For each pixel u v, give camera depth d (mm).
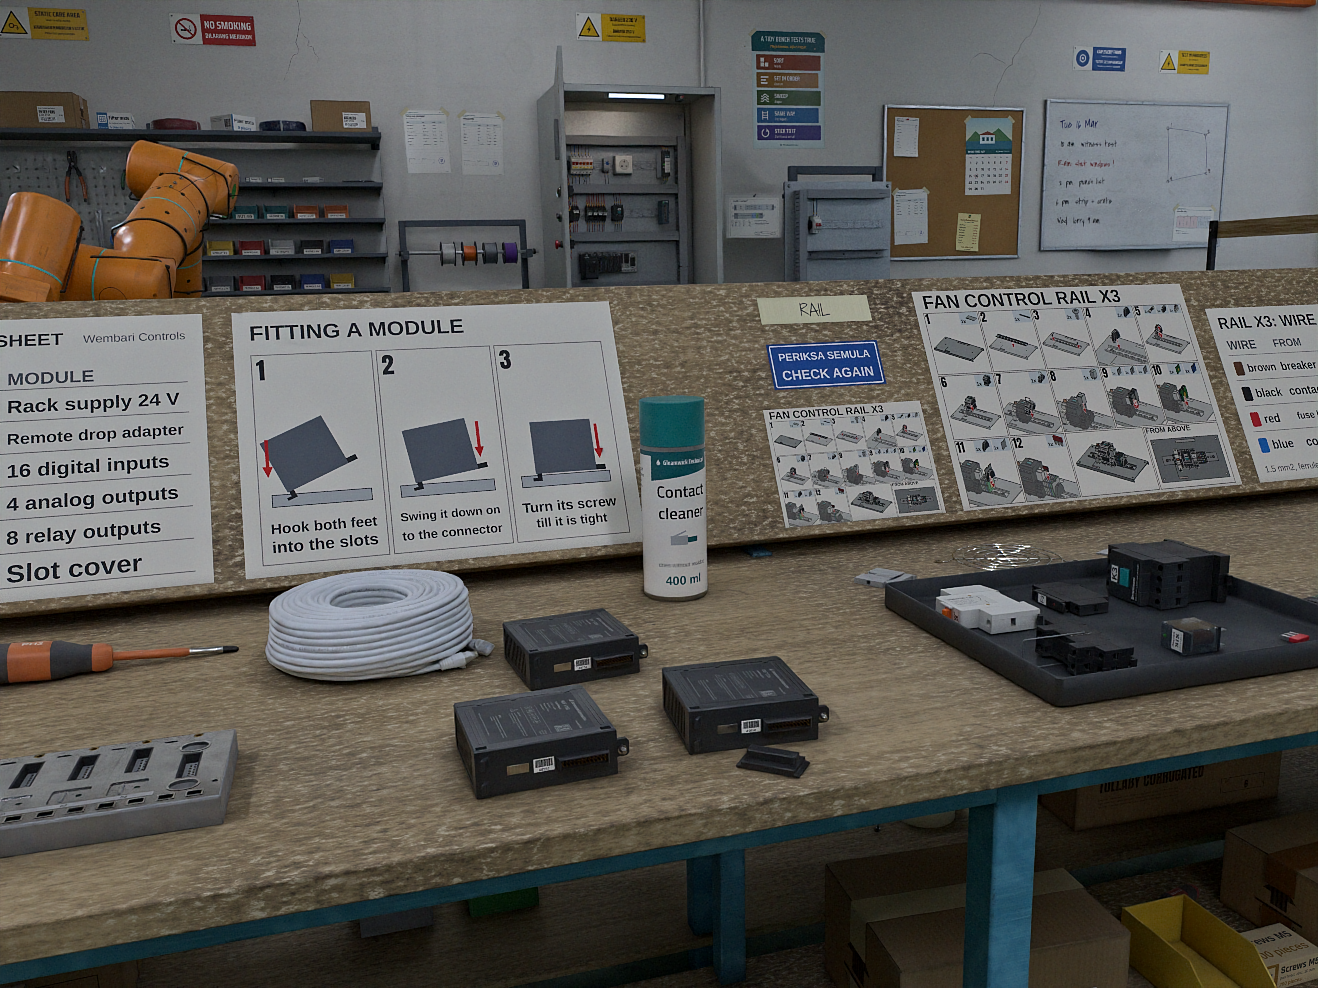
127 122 4653
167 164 1961
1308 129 6728
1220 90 6492
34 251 1574
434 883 611
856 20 5761
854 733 753
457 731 738
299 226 5103
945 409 1344
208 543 1082
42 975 598
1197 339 1479
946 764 702
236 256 4881
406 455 1158
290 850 616
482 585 1144
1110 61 6240
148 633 1012
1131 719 765
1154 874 1690
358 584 963
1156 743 745
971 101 6039
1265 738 774
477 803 666
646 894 1670
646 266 5603
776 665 799
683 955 1800
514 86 5324
